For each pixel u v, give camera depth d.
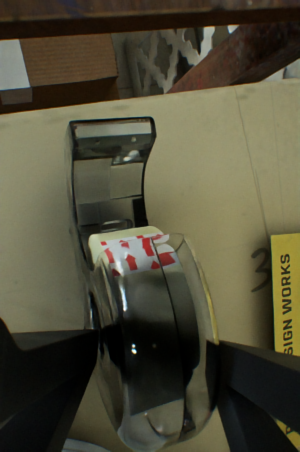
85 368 0.099
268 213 0.180
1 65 0.549
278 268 0.172
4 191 0.141
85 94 0.654
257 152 0.177
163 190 0.162
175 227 0.164
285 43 0.336
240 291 0.175
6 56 0.551
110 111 0.153
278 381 0.067
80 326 0.151
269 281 0.181
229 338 0.174
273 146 0.180
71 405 0.089
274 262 0.171
